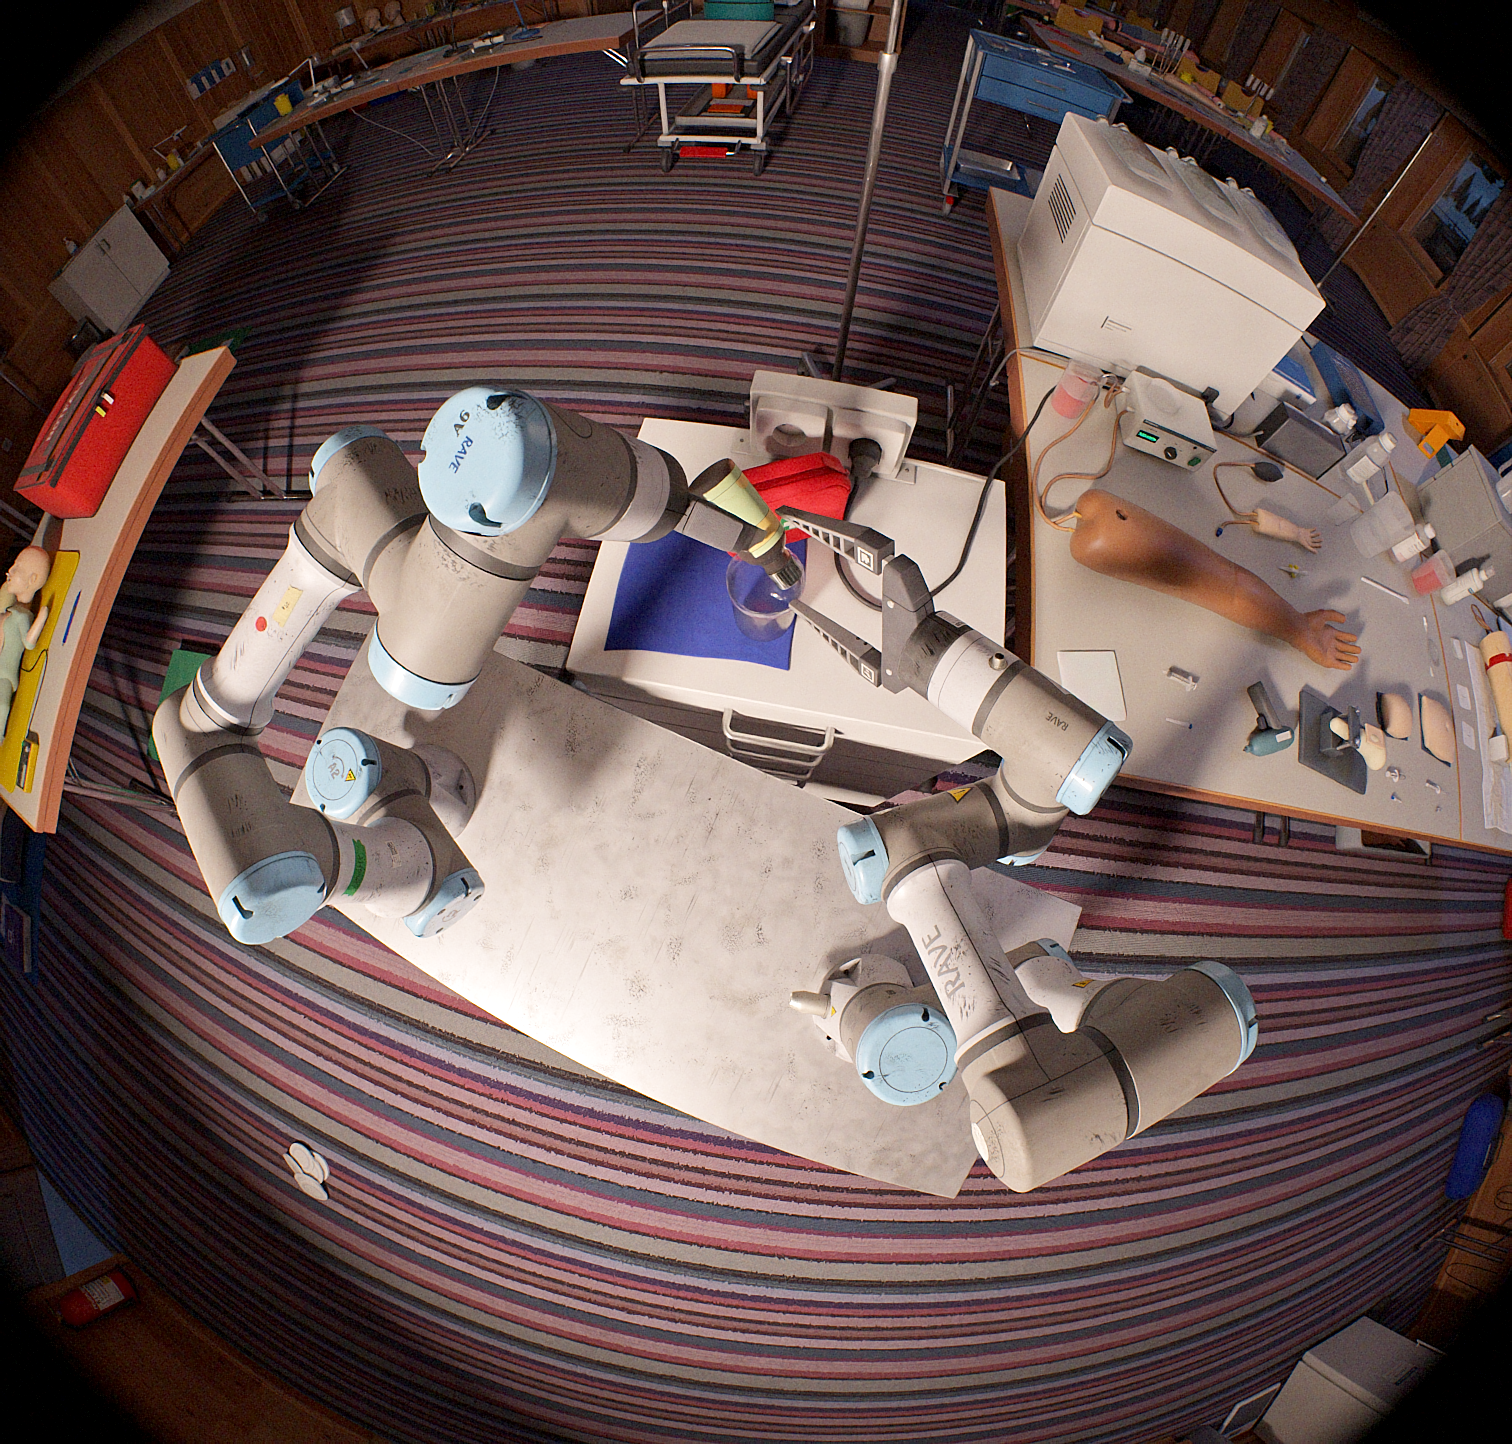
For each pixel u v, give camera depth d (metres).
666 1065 0.616
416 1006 1.301
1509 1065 1.020
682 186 2.118
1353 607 0.798
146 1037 1.193
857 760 0.894
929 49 3.032
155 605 1.590
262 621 0.276
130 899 1.315
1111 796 1.449
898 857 0.390
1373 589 0.812
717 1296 1.112
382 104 2.924
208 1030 1.231
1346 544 0.836
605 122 2.383
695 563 0.716
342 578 0.288
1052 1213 1.159
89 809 1.384
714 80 1.470
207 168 2.230
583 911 0.659
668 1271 1.133
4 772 0.678
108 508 0.852
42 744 0.705
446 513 0.215
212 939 1.308
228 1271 0.968
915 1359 1.035
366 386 1.806
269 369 1.882
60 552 0.824
